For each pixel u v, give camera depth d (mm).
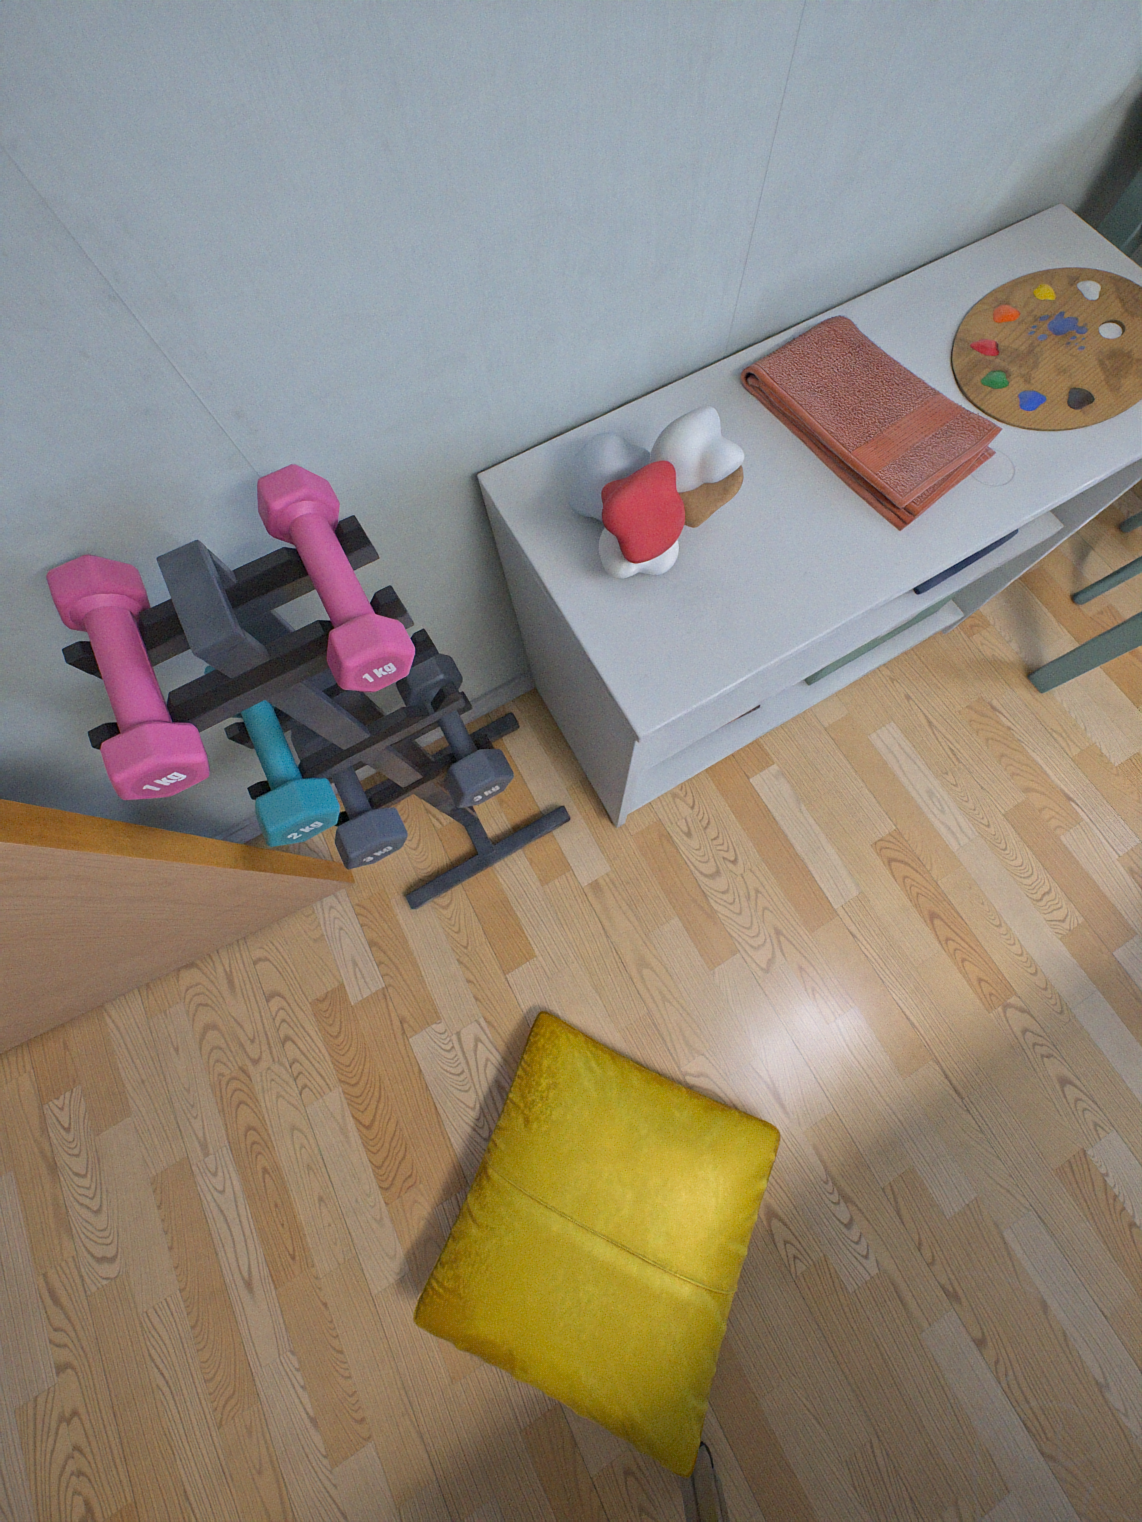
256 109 320
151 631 407
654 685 538
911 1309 887
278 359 433
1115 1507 818
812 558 578
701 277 568
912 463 587
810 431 610
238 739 574
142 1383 866
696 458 496
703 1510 755
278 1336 882
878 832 1109
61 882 539
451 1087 983
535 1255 800
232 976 1038
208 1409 857
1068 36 552
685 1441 765
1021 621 1245
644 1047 999
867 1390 859
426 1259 910
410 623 440
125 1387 865
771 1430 846
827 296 683
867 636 850
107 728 378
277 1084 986
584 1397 763
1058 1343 874
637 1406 758
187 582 368
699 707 541
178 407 426
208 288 376
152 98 298
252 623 452
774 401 622
